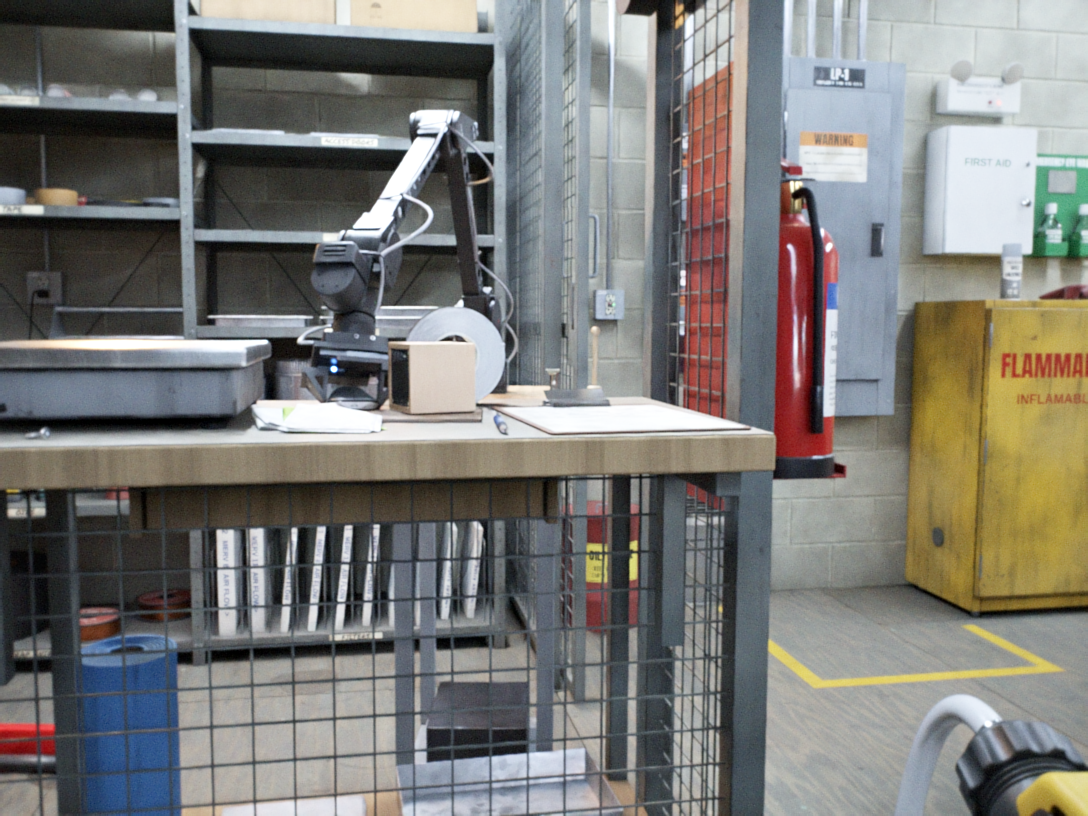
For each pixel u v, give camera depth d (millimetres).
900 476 3803
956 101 3615
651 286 1649
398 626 1799
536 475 992
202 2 2814
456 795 1477
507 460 985
